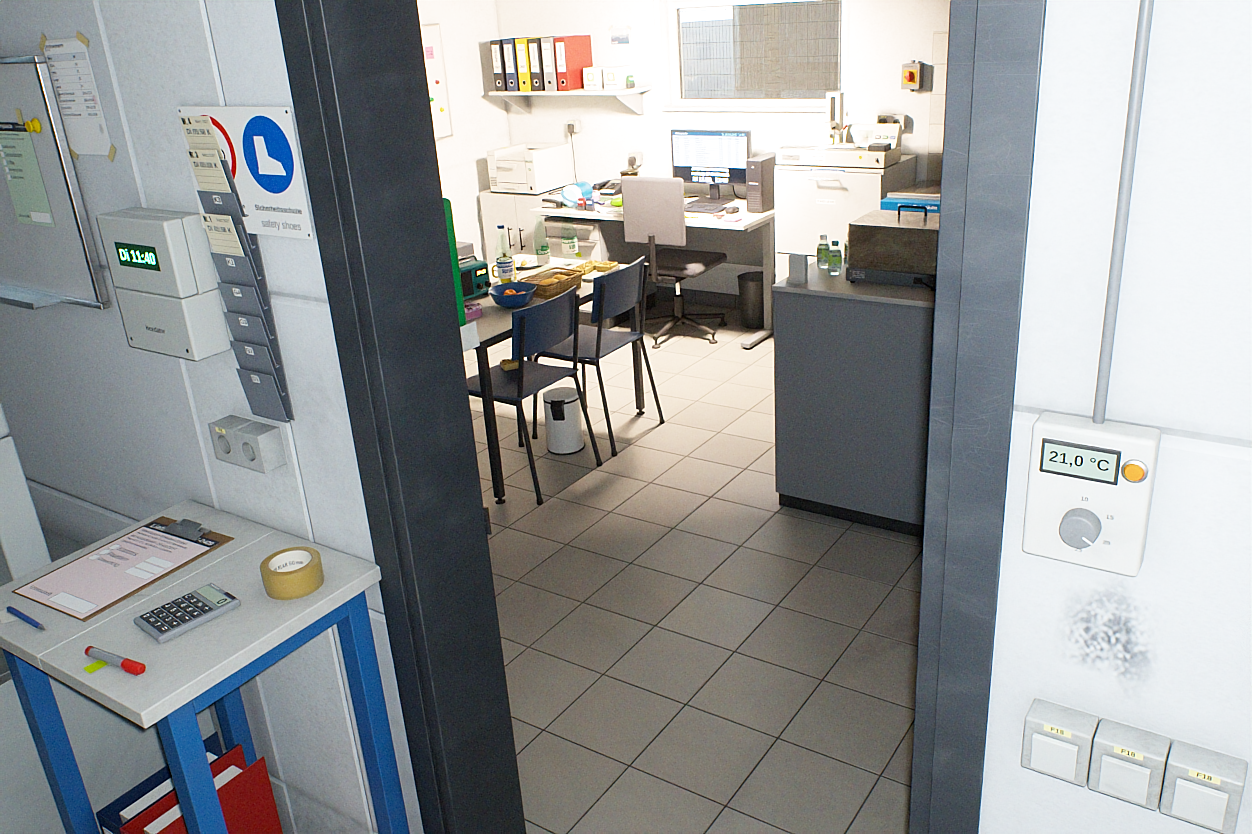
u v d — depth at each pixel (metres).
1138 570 1.095
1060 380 1.107
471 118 6.947
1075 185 1.031
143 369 2.176
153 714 1.579
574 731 2.978
